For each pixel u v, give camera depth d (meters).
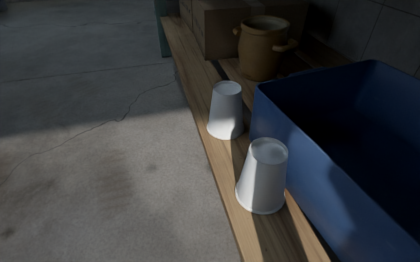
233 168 0.506
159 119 0.995
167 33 1.110
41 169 0.803
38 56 1.475
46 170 0.800
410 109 0.521
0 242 0.622
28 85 1.215
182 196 0.718
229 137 0.570
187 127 0.955
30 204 0.704
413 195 0.447
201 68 0.846
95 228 0.647
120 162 0.822
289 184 0.446
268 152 0.396
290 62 0.873
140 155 0.845
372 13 0.817
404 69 0.745
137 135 0.923
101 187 0.746
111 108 1.058
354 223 0.319
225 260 0.583
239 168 0.506
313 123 0.605
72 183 0.759
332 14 0.991
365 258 0.316
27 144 0.894
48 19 2.030
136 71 1.313
